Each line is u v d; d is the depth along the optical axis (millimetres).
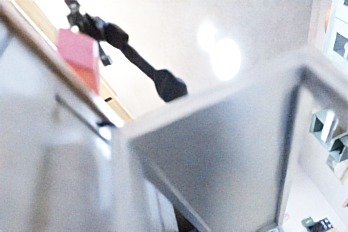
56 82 353
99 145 412
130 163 307
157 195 594
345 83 289
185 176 517
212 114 352
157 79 619
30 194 221
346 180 2651
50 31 1089
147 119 350
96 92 481
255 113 421
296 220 3503
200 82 2117
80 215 285
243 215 882
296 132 474
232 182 620
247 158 543
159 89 637
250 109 408
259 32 1909
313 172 3524
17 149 229
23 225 201
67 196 277
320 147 2931
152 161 435
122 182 295
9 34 306
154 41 1694
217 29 1775
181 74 1986
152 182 448
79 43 437
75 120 370
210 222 822
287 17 1884
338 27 1439
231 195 689
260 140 499
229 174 578
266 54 2107
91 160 365
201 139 430
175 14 1596
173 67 1910
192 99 347
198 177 540
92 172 353
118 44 588
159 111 348
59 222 248
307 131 3101
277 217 1027
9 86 255
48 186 255
